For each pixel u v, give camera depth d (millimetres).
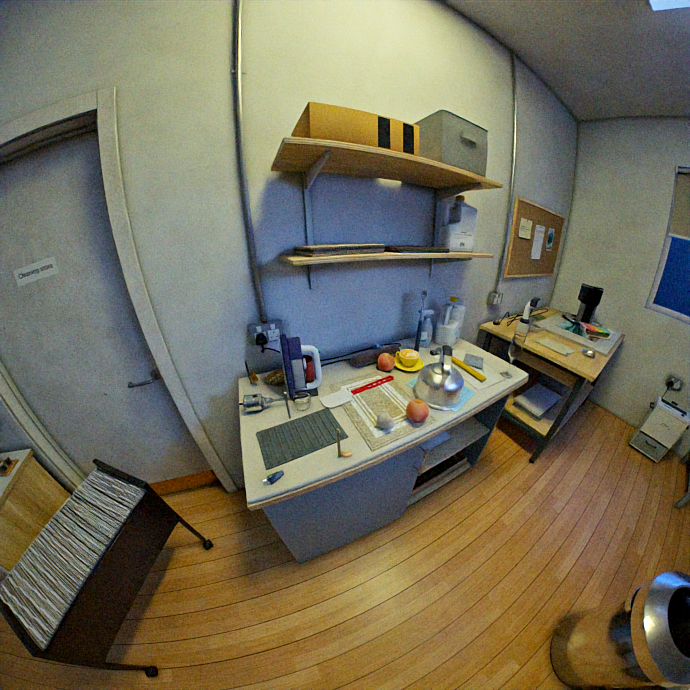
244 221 768
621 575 528
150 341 778
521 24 506
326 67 597
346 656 566
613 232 1344
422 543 1021
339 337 1164
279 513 617
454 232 943
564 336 1344
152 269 696
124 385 881
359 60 615
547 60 694
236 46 444
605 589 515
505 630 552
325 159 584
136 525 601
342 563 957
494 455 1486
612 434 1398
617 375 1550
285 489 534
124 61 328
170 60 397
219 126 583
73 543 411
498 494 1209
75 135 413
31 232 466
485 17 545
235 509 1212
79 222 559
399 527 1117
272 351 1043
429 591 795
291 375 809
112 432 928
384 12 513
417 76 714
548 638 448
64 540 414
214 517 1149
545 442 1256
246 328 947
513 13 454
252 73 528
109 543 479
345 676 489
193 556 921
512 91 888
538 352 1219
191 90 483
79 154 454
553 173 1338
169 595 708
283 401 850
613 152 1067
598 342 1231
